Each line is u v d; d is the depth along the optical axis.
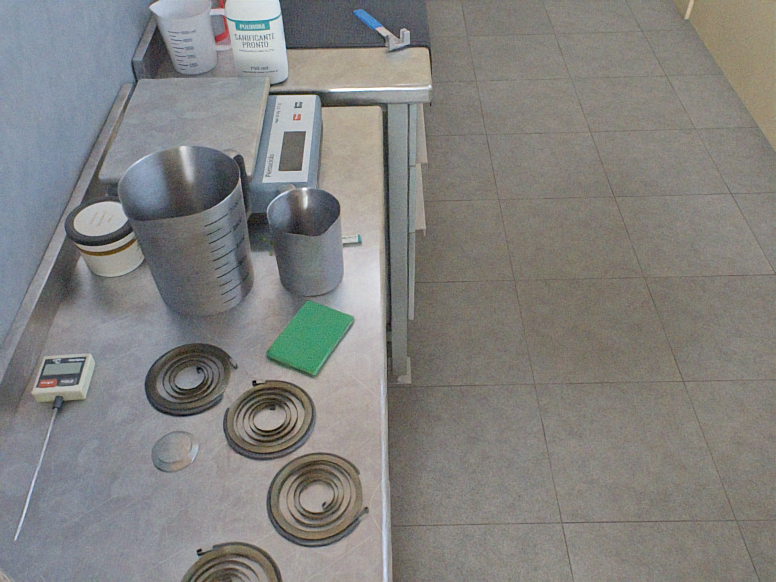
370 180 1.142
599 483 1.768
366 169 1.162
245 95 1.137
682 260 2.307
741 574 1.612
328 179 1.145
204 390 0.856
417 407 1.929
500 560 1.638
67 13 1.051
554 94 3.007
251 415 0.836
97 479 0.782
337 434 0.816
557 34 3.367
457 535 1.680
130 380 0.874
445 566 1.630
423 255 2.342
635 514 1.711
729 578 1.606
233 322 0.937
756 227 2.410
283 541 0.730
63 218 1.009
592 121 2.864
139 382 0.872
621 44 3.290
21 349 0.860
